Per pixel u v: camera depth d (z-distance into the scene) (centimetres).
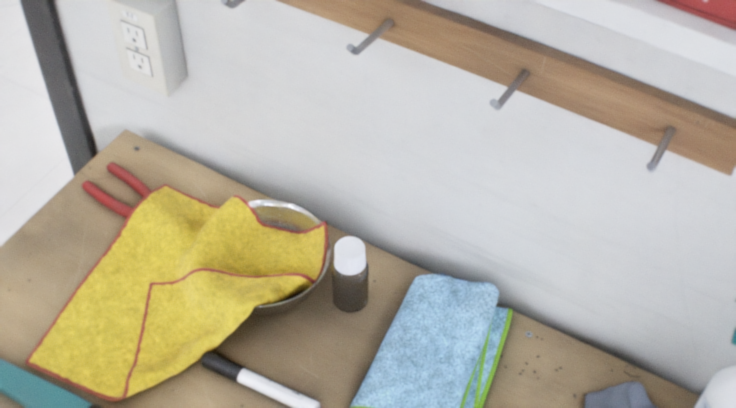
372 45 87.1
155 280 101.3
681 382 95.8
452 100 86.4
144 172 112.8
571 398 92.1
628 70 73.2
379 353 93.4
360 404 89.2
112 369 93.4
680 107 71.0
